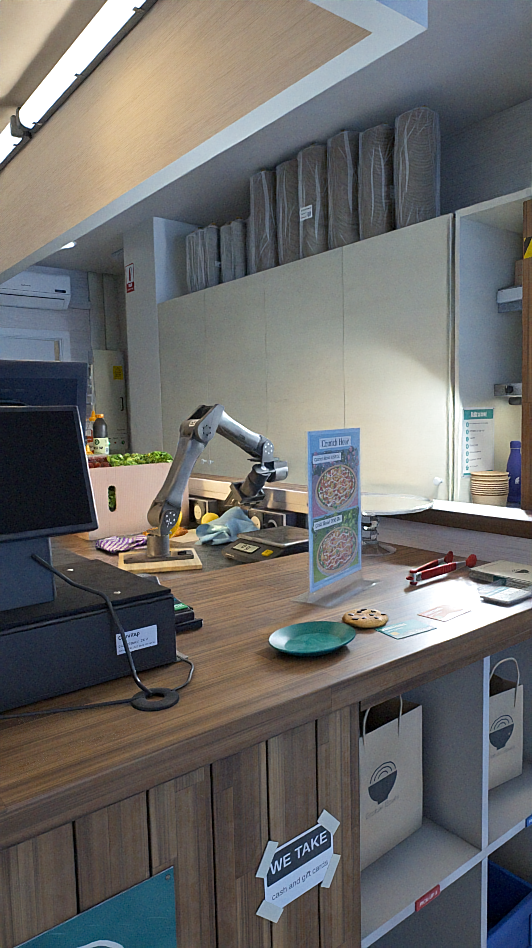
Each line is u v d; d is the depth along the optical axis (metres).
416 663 0.934
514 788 1.319
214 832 0.767
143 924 0.710
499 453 2.794
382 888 1.052
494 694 1.408
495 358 2.731
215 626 1.067
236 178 3.748
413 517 1.612
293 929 0.857
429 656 0.952
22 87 2.660
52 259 5.562
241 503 2.010
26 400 0.938
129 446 6.322
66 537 2.157
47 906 0.643
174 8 1.882
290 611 1.137
